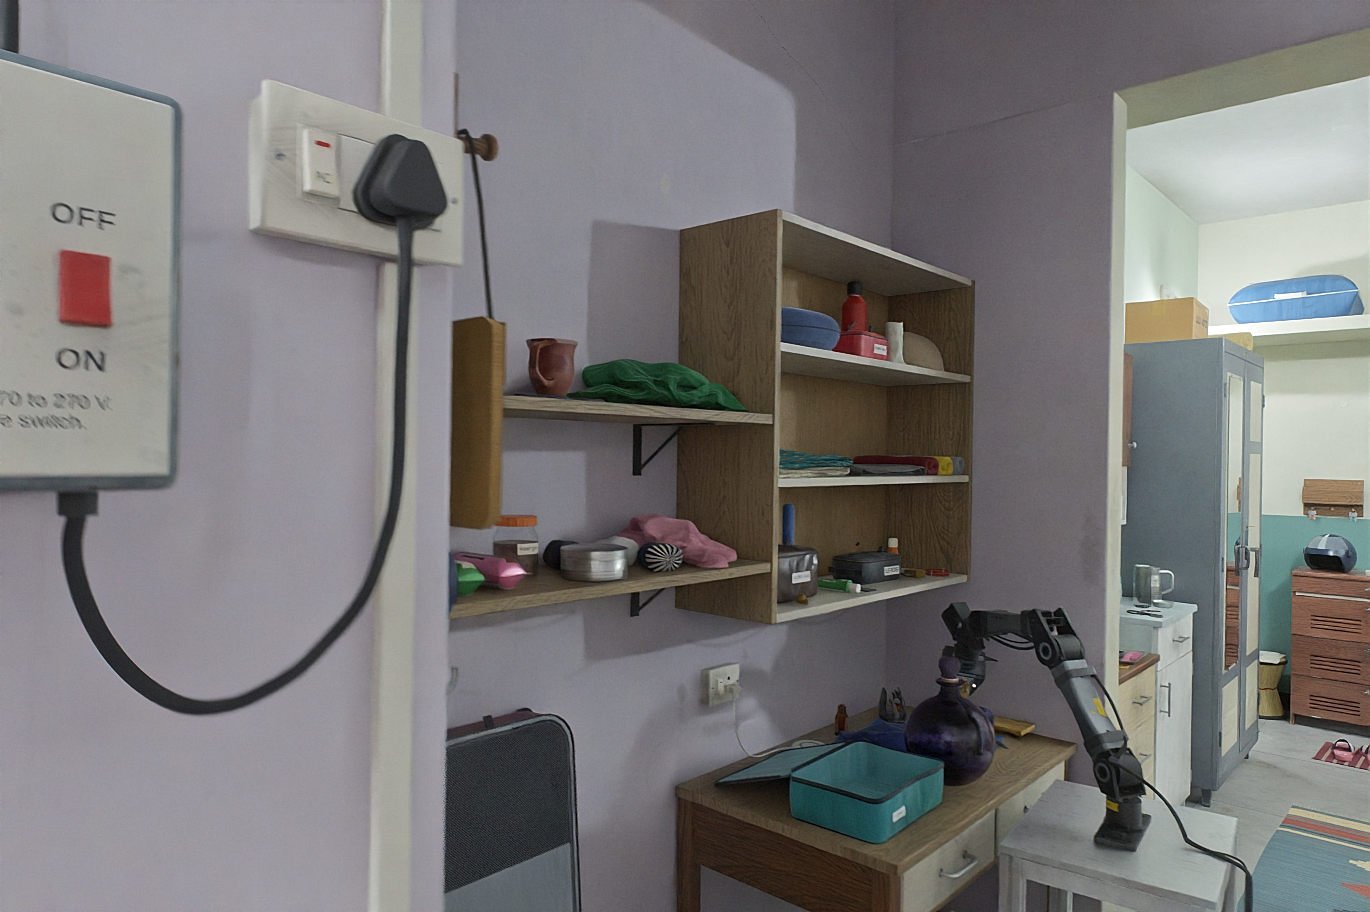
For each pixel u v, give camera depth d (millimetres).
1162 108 2348
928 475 2356
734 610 1851
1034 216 2381
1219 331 4962
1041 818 1805
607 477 1814
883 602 2660
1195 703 3713
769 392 1794
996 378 2448
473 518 682
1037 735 2346
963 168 2518
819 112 2374
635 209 1865
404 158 518
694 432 1931
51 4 443
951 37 2546
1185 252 5288
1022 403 2399
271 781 529
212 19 499
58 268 361
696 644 2027
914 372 2228
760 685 2209
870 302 2568
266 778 527
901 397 2612
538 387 1557
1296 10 1988
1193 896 1492
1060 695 2325
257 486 521
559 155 1711
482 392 678
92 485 377
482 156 727
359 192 520
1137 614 3423
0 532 431
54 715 448
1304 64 2078
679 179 1966
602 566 1468
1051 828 1757
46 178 359
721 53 2068
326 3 548
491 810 1463
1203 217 5354
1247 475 4059
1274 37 2016
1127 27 2227
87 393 371
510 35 1622
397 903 578
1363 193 4837
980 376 2479
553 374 1544
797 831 1734
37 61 361
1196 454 3718
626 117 1843
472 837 1433
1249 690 4143
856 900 1664
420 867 604
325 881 554
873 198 2589
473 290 1569
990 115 2466
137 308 384
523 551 1492
